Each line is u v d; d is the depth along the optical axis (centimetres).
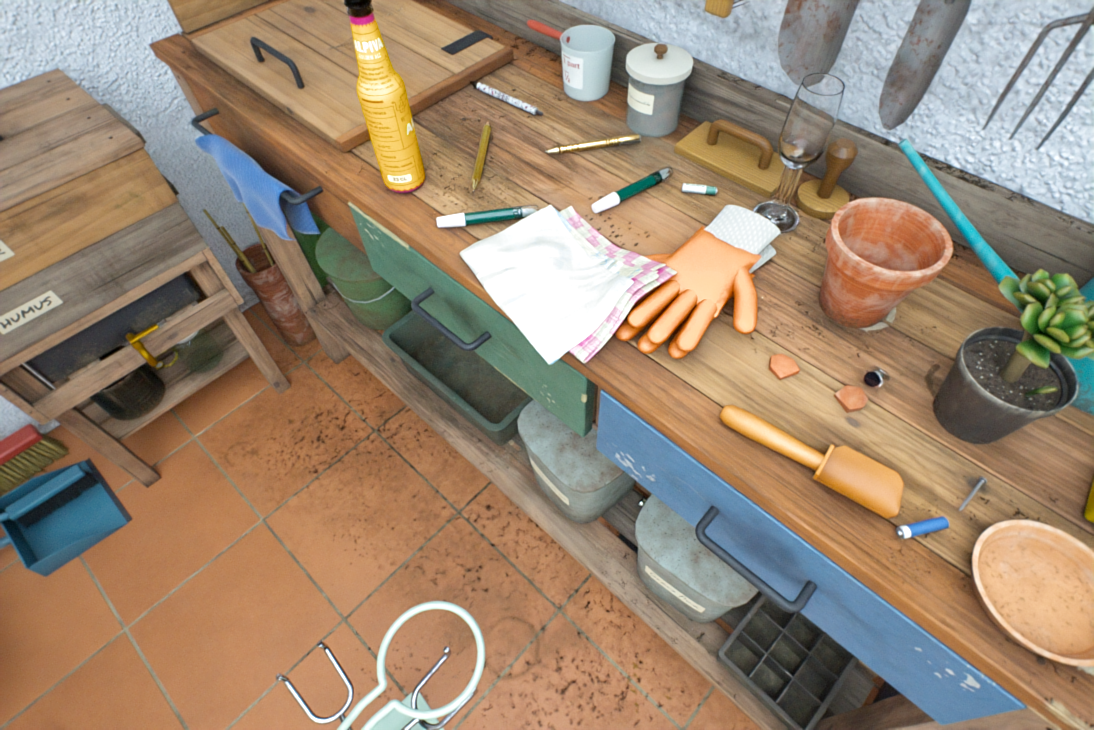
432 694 124.2
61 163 102.1
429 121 89.0
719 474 57.9
